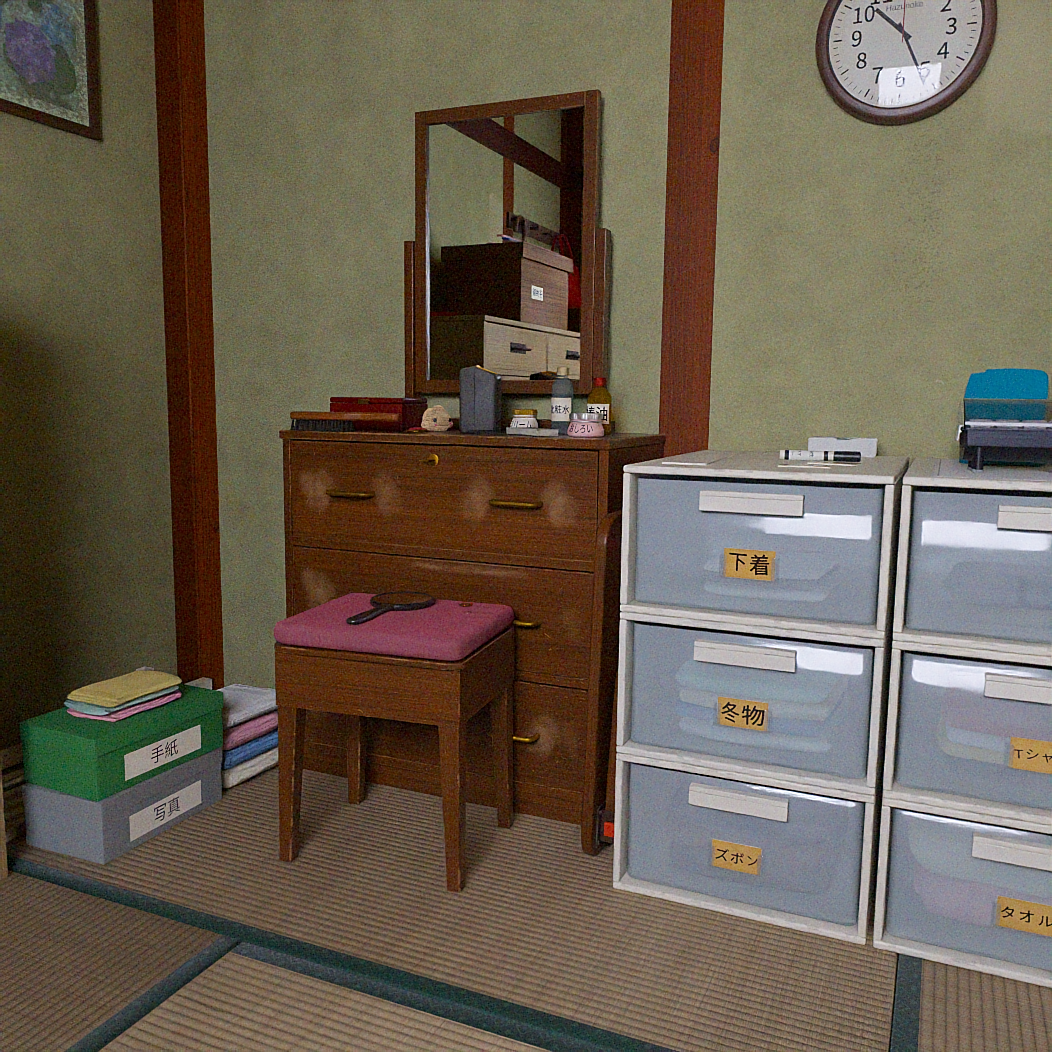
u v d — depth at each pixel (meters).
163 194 2.333
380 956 1.347
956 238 1.707
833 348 1.813
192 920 1.432
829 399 1.826
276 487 2.385
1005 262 1.680
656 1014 1.227
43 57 2.003
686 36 1.855
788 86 1.792
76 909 1.459
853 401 1.809
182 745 1.749
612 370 1.995
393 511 1.839
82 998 1.245
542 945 1.379
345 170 2.200
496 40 2.015
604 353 1.937
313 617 1.593
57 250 2.072
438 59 2.074
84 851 1.611
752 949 1.375
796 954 1.364
